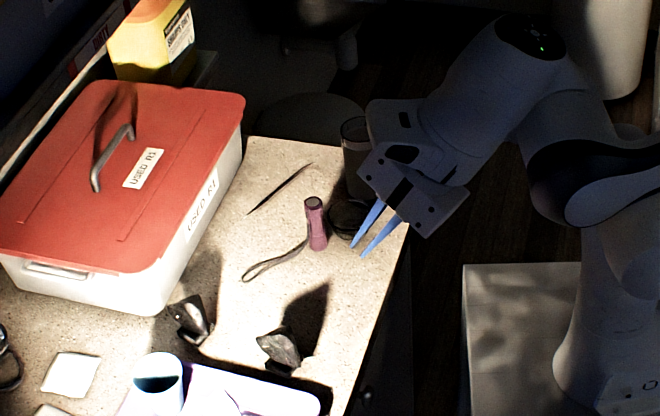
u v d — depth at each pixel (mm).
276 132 2143
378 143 868
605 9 2729
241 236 1391
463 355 1583
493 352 1342
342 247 1357
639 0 2721
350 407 1181
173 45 1568
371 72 3228
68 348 1256
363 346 1221
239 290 1312
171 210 1269
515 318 1384
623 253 989
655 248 962
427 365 2295
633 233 984
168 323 1276
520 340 1353
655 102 2862
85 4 1020
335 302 1281
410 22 3426
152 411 1166
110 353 1244
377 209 994
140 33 1500
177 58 1595
